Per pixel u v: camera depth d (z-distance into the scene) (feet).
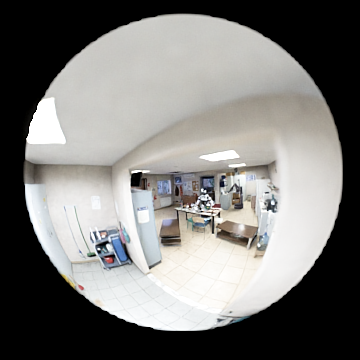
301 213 0.540
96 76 0.399
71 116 0.737
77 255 2.149
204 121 1.546
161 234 7.804
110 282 1.976
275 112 0.786
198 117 1.620
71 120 0.822
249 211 13.716
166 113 1.584
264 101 0.860
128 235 4.357
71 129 1.049
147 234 5.117
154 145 2.449
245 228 7.009
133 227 4.219
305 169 0.560
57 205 2.287
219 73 0.702
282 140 0.790
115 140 2.349
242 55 0.333
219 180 18.150
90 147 2.322
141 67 0.563
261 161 8.324
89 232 3.945
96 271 2.262
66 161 2.805
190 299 1.939
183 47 0.369
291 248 0.478
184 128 1.824
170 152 2.057
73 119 0.839
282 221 0.743
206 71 0.700
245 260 4.276
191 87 0.991
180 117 1.756
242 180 20.598
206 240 8.351
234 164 10.286
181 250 7.048
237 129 1.204
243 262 4.151
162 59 0.512
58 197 2.500
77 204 3.756
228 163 9.217
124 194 4.167
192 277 3.813
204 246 7.378
